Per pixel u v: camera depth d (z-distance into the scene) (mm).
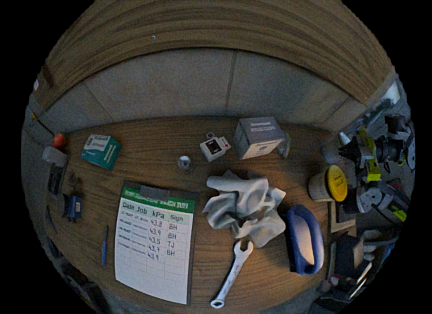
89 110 247
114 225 199
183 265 180
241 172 289
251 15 97
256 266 189
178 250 195
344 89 183
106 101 242
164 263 176
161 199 231
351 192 208
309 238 178
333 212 233
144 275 152
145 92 252
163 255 185
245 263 193
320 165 316
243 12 93
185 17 100
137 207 225
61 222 137
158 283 148
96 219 192
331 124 361
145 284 139
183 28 118
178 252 193
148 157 289
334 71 150
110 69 159
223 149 287
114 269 138
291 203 259
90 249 144
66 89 122
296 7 59
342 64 123
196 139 322
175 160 291
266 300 138
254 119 251
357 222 631
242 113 354
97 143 230
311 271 123
